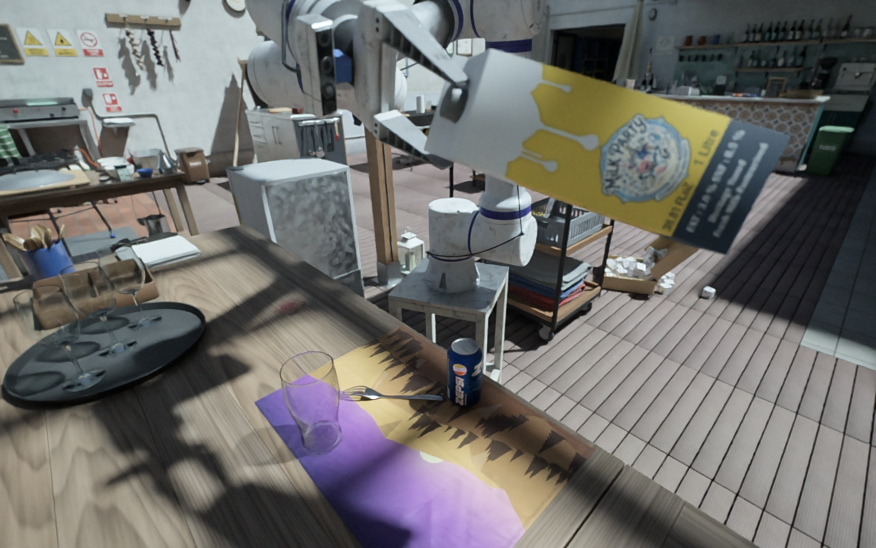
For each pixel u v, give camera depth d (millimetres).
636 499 575
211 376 821
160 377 820
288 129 4337
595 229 2079
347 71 411
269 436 683
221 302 1086
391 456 643
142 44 4774
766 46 6988
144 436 686
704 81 7781
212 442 673
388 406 739
